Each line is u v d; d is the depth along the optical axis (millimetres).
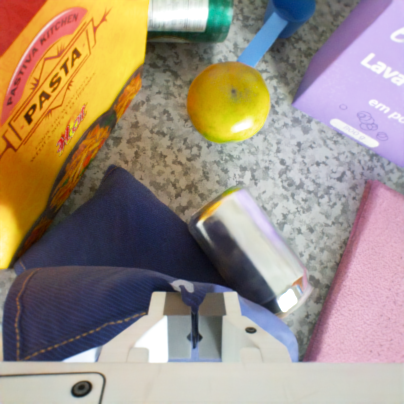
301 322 359
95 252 313
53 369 86
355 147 411
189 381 82
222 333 123
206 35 362
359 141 408
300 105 398
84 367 87
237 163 380
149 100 376
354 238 376
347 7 449
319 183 394
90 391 79
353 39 296
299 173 391
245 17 418
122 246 324
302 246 375
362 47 296
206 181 370
